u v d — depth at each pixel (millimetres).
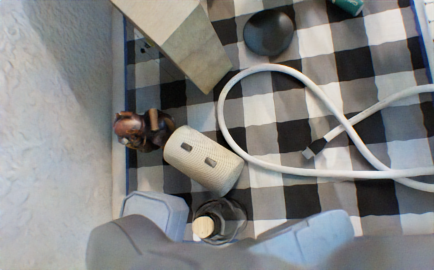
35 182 258
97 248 128
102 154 353
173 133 297
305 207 294
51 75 290
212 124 335
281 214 299
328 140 290
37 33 279
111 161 369
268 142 314
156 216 284
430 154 273
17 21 259
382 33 302
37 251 251
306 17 326
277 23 325
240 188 314
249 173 314
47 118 279
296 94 315
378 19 305
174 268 70
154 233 135
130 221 150
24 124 254
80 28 341
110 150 370
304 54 320
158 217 283
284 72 319
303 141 305
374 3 309
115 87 380
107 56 387
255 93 327
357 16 311
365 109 294
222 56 306
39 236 255
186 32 237
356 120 288
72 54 323
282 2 337
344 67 306
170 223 281
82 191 313
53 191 275
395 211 273
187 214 321
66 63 312
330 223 157
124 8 243
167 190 336
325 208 289
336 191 289
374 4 309
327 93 306
